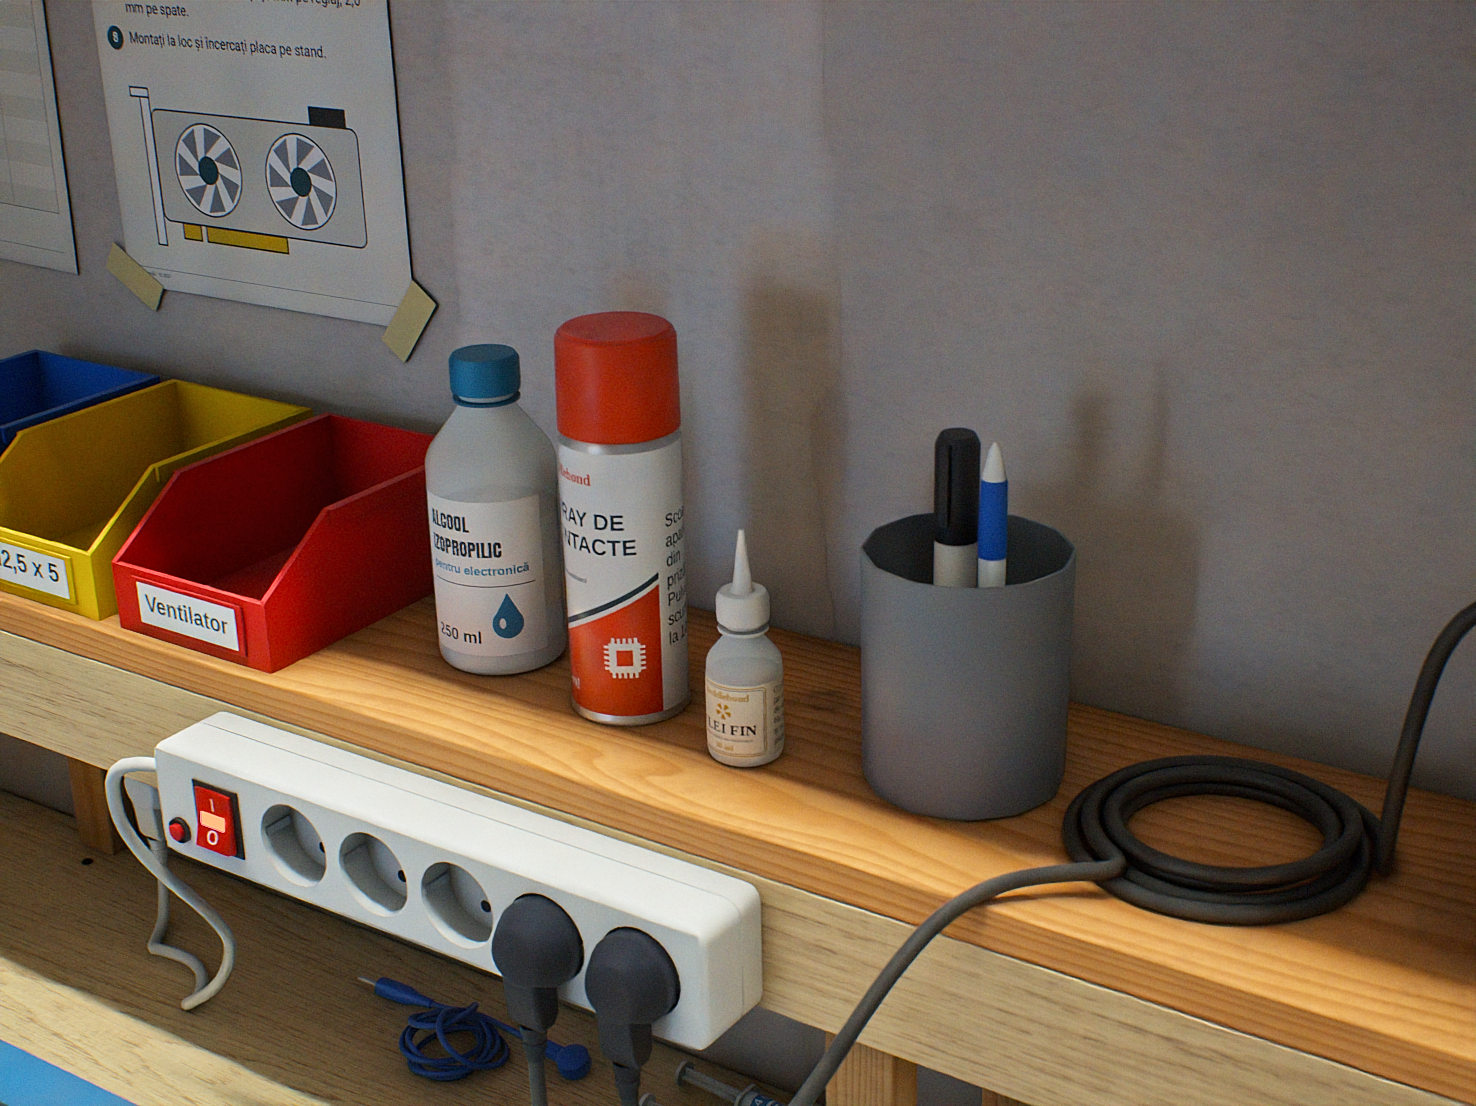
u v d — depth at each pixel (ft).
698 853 2.745
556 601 3.135
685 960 2.627
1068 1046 2.507
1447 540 2.637
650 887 2.692
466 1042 3.742
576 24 3.127
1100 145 2.725
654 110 3.099
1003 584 2.639
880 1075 2.738
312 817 2.951
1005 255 2.854
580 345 2.778
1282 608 2.794
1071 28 2.695
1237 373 2.722
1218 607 2.846
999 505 2.593
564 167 3.227
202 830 3.081
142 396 3.747
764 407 3.163
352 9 3.355
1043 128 2.762
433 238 3.425
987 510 2.597
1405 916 2.470
